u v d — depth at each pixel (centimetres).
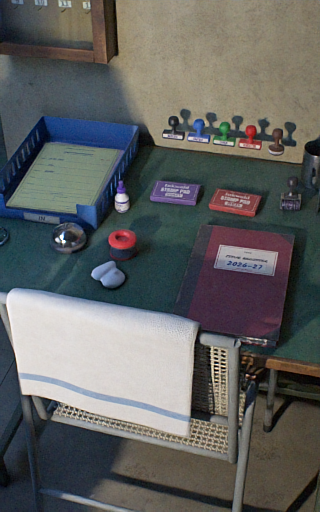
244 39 180.9
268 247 167.2
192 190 186.0
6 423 227.2
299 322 151.9
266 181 191.3
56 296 138.5
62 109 207.1
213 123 197.6
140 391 144.1
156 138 205.1
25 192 186.3
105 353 139.8
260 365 146.0
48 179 190.6
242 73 186.6
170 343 131.6
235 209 179.8
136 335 133.1
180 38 185.0
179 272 164.5
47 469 214.1
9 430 209.2
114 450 219.1
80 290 160.5
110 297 158.6
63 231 169.1
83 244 170.9
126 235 168.5
